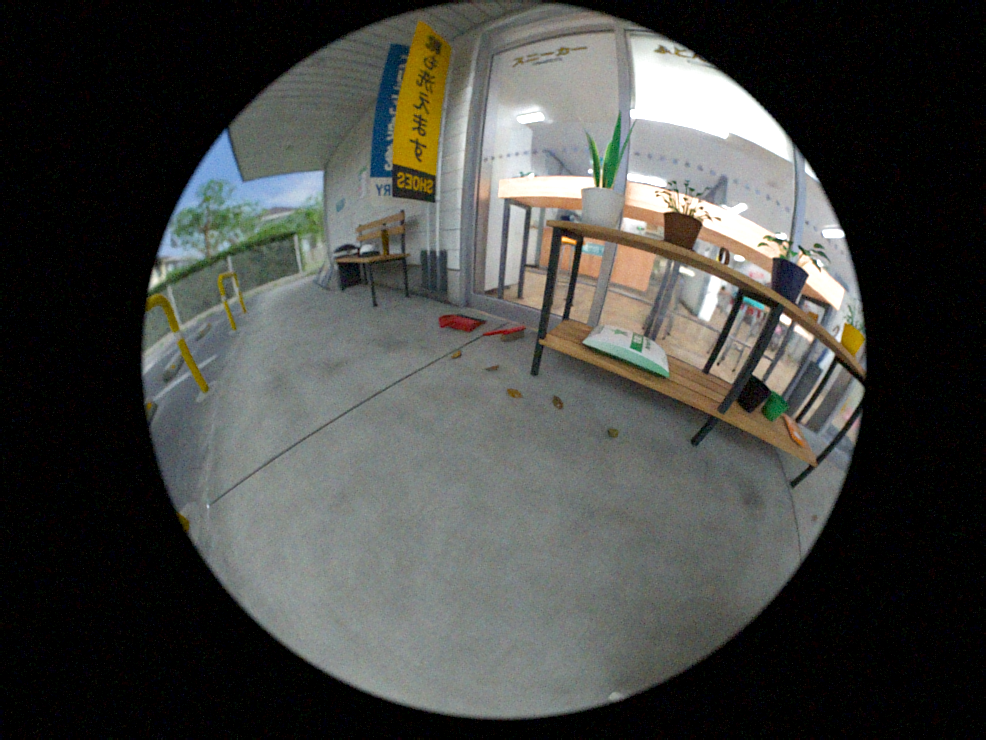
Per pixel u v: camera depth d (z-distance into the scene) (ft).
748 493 1.046
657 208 2.416
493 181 4.216
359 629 0.360
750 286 0.973
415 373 2.730
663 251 1.546
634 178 9.352
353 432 1.765
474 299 4.949
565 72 2.258
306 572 0.541
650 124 3.604
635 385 2.854
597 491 1.490
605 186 1.816
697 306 8.322
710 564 0.639
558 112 4.727
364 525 1.048
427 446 1.797
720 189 5.352
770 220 4.153
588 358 2.302
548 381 2.817
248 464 0.979
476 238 4.260
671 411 2.358
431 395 2.400
